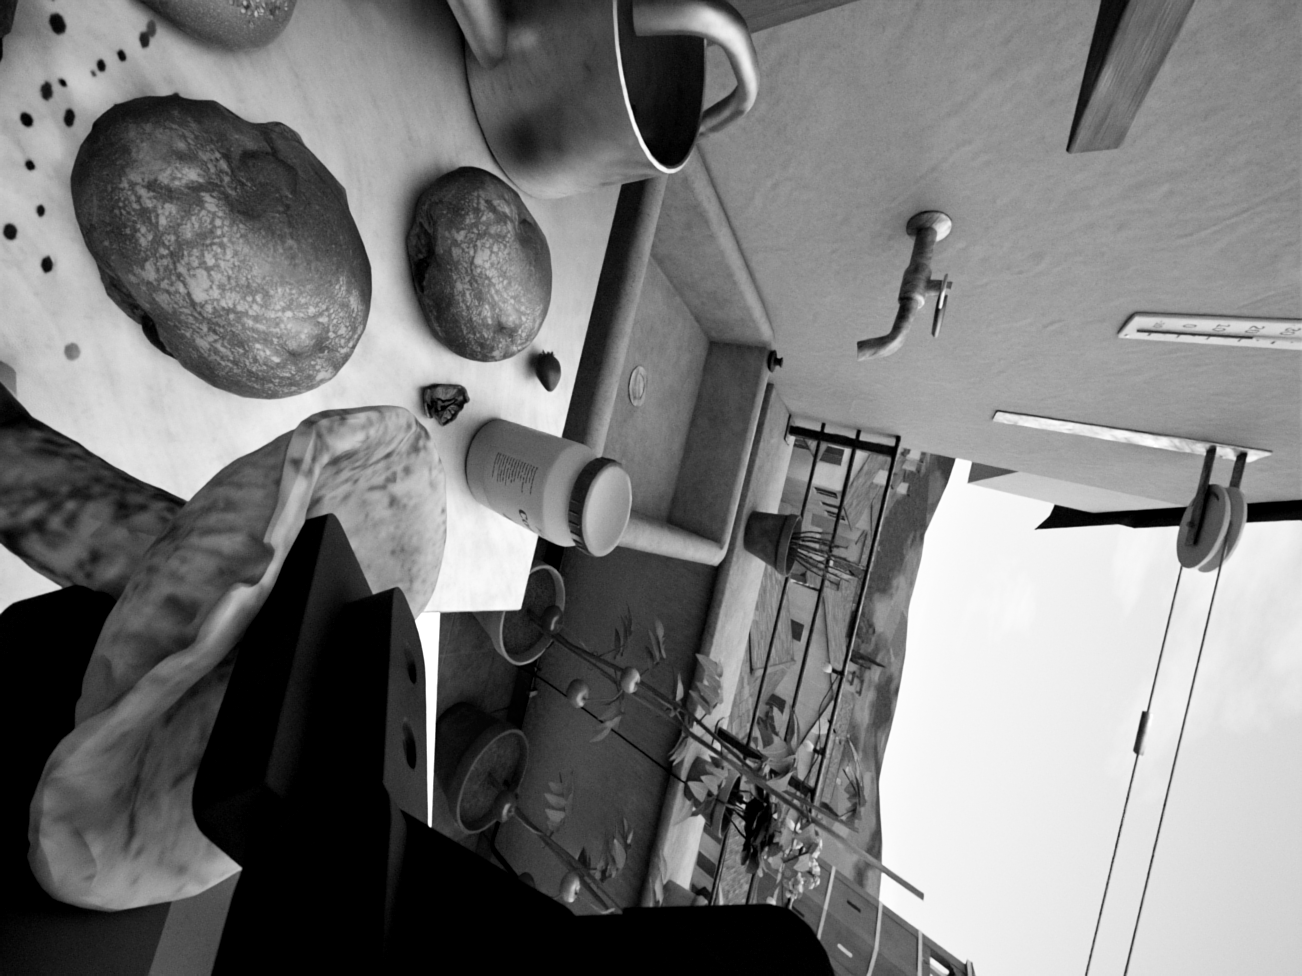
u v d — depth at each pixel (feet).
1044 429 2.970
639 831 4.238
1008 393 2.712
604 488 0.942
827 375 3.411
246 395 0.662
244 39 0.610
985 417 3.115
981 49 1.173
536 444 1.008
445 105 0.902
